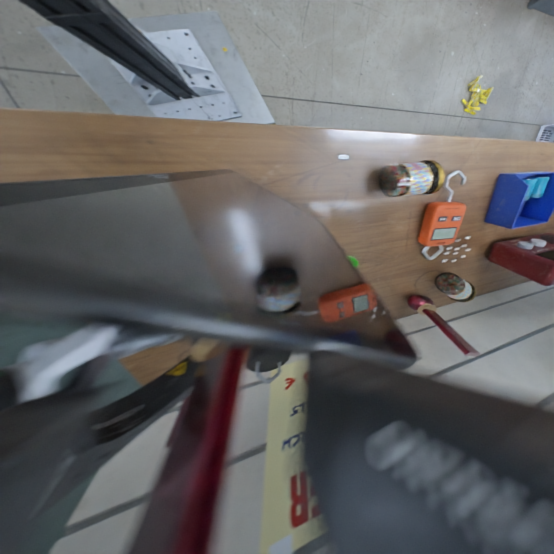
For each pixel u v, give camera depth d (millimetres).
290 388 352
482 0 1045
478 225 457
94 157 201
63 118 184
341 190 306
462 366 392
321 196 300
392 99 1109
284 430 296
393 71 1050
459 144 343
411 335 463
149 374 334
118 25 248
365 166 303
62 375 396
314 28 871
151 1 697
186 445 82
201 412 91
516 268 451
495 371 382
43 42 660
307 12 842
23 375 71
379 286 433
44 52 669
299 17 840
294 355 414
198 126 218
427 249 407
